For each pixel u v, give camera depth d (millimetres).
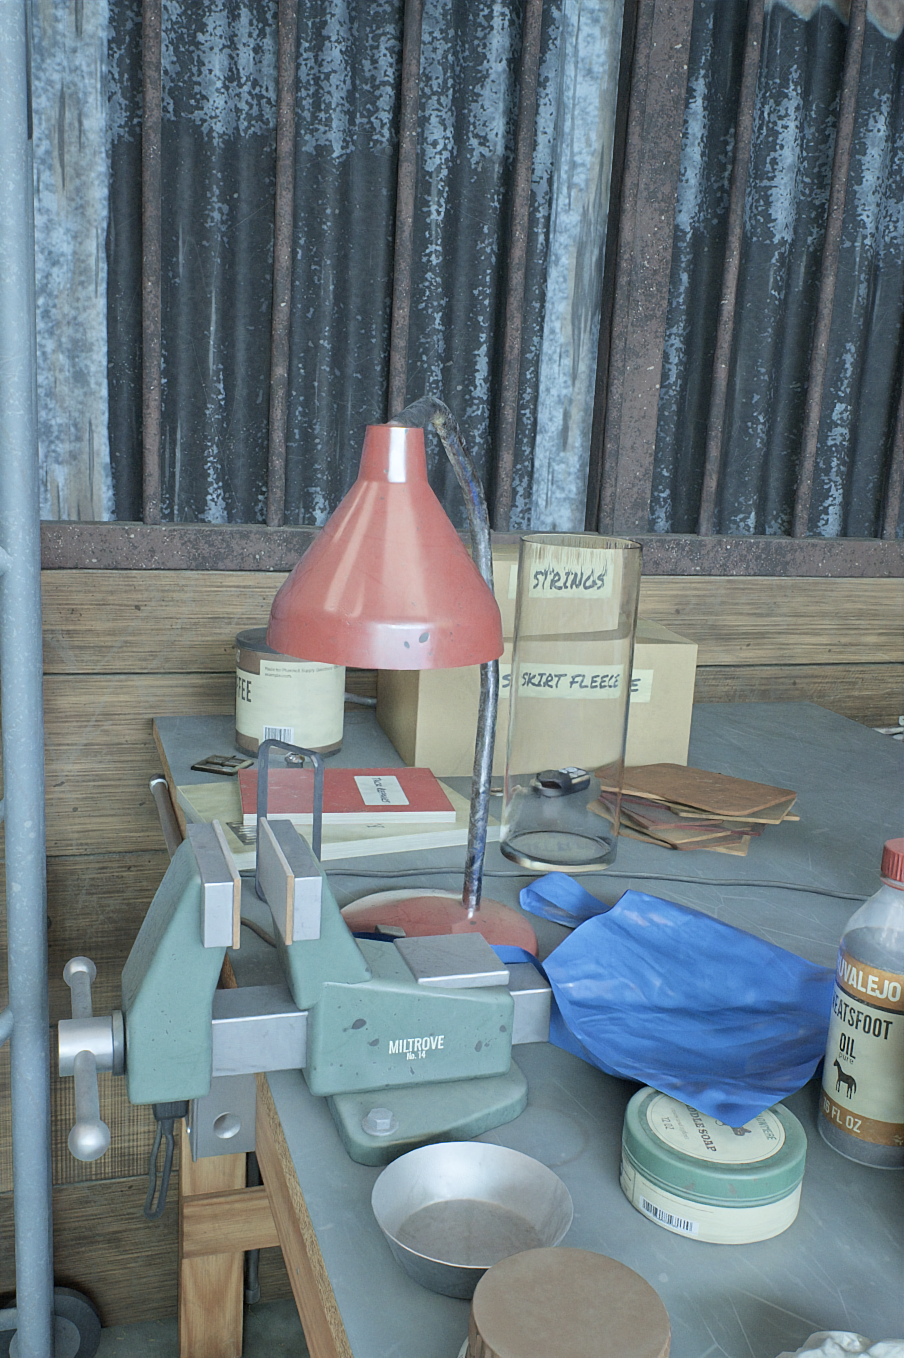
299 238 1705
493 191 1750
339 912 742
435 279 1753
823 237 1912
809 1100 822
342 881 1145
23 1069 995
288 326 1657
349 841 1202
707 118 1822
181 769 1449
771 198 1882
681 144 1824
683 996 944
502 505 1799
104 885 1734
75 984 809
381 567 686
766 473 1991
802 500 1941
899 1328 620
